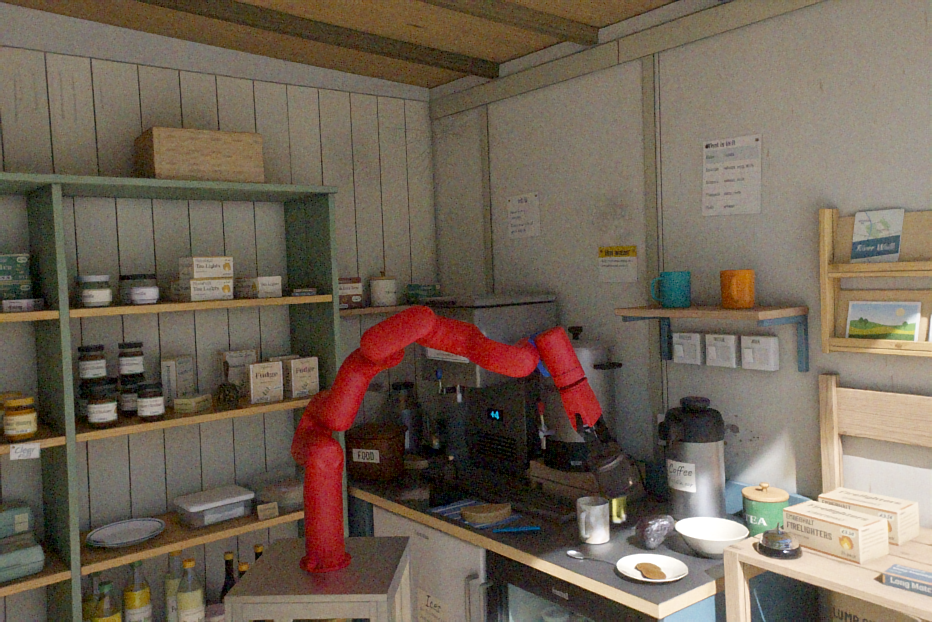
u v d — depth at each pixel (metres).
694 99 2.189
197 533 2.297
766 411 2.073
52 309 2.102
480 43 2.589
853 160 1.868
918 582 1.451
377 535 2.528
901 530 1.688
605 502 1.999
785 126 1.991
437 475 2.581
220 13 2.192
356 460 2.638
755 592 1.830
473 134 2.940
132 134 2.450
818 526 1.650
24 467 2.280
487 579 2.101
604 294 2.479
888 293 1.815
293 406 2.437
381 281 2.861
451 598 2.232
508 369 1.853
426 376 2.618
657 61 2.279
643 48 2.300
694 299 2.222
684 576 1.747
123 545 2.199
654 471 2.340
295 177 2.780
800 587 1.945
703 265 2.194
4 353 2.246
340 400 1.939
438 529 2.204
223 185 2.285
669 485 2.043
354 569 1.914
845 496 1.790
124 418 2.272
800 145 1.963
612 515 2.073
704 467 1.981
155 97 2.491
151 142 2.243
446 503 2.309
